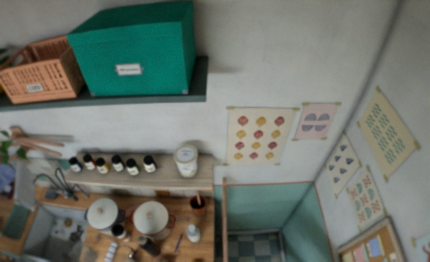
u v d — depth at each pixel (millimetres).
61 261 1321
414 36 509
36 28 609
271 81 816
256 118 954
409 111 569
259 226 2002
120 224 1185
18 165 922
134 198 1480
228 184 1375
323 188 1227
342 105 896
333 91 842
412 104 554
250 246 2046
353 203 891
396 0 538
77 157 1113
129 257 1180
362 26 626
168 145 1092
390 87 658
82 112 922
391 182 651
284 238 1942
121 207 1425
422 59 492
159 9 522
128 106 903
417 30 492
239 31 673
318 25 642
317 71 775
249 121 968
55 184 1330
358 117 882
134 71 532
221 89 846
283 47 711
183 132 1023
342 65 749
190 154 975
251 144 1083
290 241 1761
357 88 824
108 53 493
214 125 990
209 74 796
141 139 1059
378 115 736
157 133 1027
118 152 1139
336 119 960
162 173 1052
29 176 988
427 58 472
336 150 1085
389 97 668
